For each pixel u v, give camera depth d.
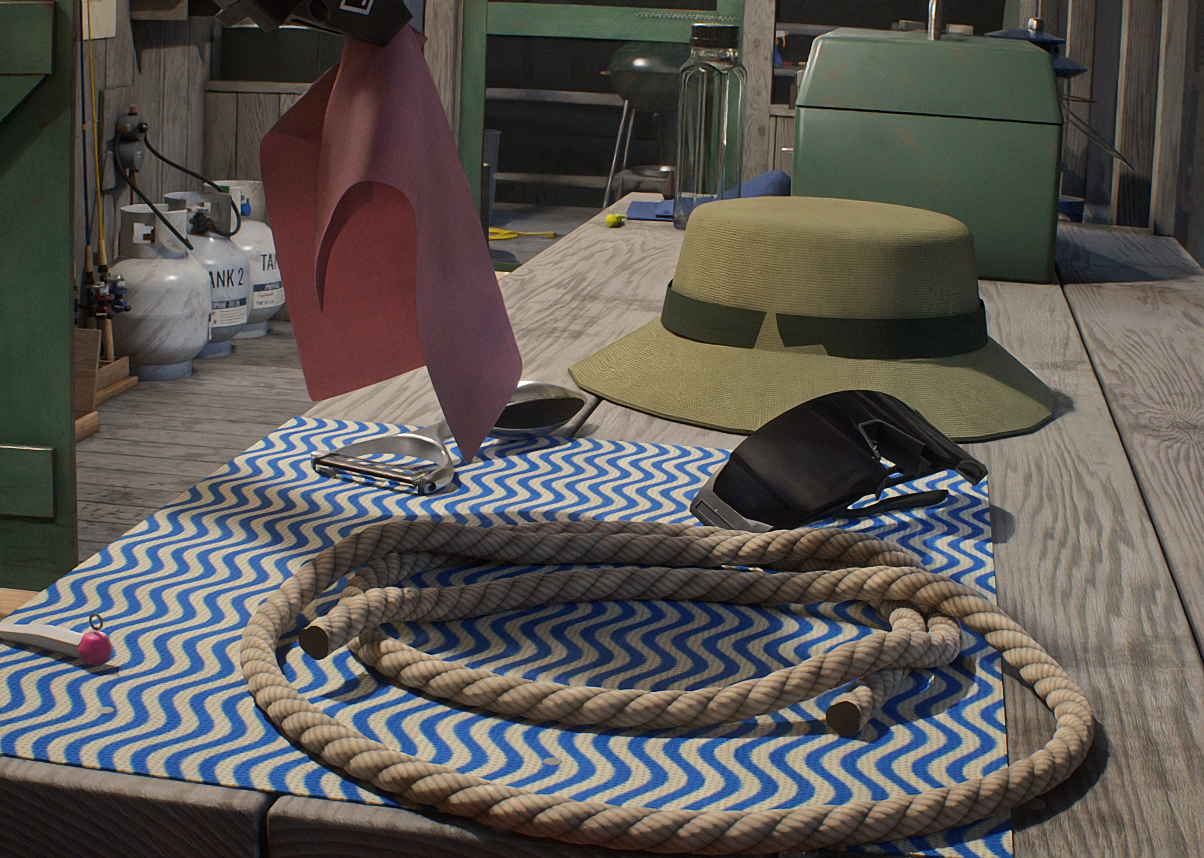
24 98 3.298
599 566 0.788
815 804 0.567
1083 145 3.757
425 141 0.762
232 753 0.584
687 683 0.662
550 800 0.536
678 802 0.565
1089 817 0.564
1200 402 1.159
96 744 0.583
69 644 0.647
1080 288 1.586
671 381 1.069
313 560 0.721
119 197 5.775
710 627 0.720
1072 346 1.323
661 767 0.590
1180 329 1.415
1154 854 0.539
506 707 0.621
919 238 1.063
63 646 0.649
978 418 1.042
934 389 1.047
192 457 4.702
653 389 1.071
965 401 1.048
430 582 0.758
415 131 0.754
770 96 6.135
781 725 0.628
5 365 3.408
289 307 0.823
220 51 6.505
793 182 1.610
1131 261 1.768
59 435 3.427
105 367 5.298
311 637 0.633
